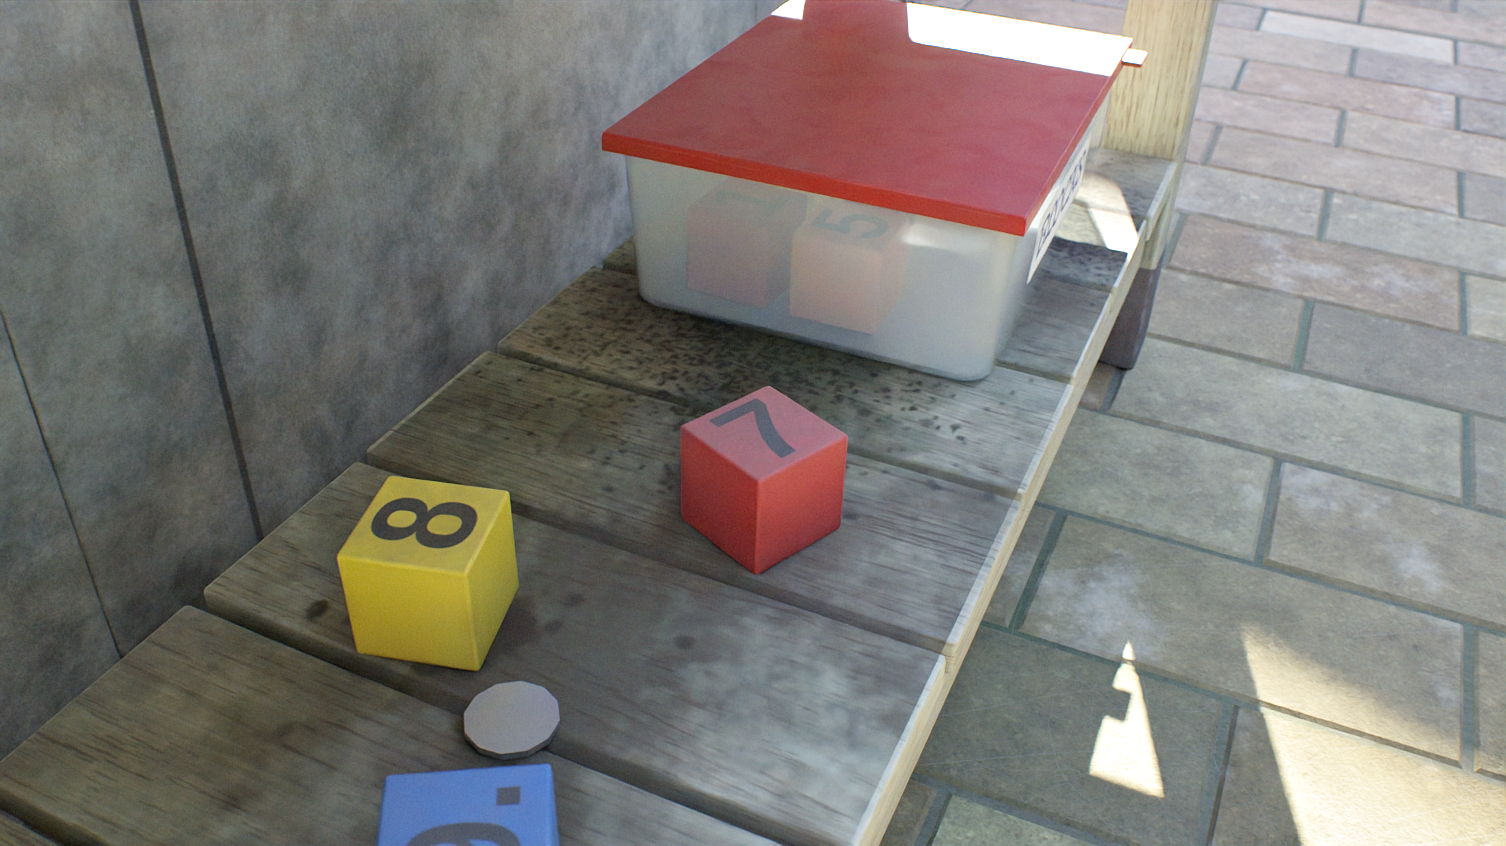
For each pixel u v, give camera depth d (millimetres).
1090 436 841
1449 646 685
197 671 435
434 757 406
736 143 583
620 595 471
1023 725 635
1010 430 565
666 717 423
